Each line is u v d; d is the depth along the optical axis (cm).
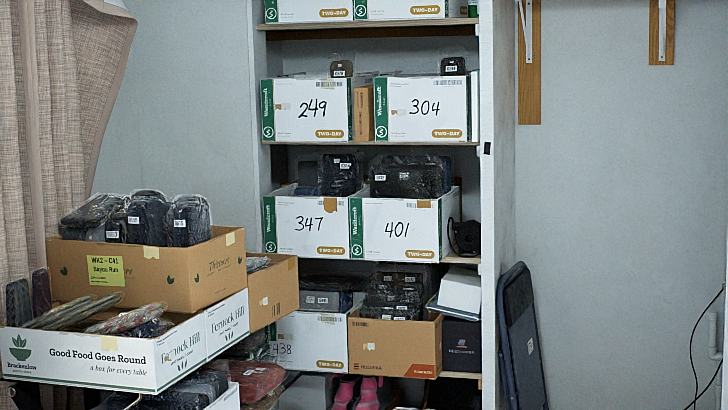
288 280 324.4
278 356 363.8
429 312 377.1
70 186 299.5
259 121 360.7
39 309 278.5
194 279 274.3
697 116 370.9
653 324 388.0
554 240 393.4
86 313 260.4
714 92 367.8
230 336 292.4
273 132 349.2
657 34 368.3
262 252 366.1
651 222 381.9
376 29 397.4
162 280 275.6
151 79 366.5
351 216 347.4
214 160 364.7
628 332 391.2
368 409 367.3
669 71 371.0
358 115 341.4
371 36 398.4
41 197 286.1
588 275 391.9
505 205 370.9
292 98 345.1
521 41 382.5
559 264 394.4
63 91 294.7
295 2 341.3
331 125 342.6
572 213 389.7
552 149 387.8
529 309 375.4
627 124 378.4
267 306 313.3
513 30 380.9
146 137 370.9
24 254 279.5
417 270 374.8
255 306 306.9
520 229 396.5
